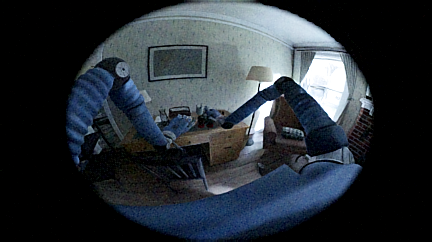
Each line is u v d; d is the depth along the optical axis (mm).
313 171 112
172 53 826
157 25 491
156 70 880
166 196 715
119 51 517
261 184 123
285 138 1200
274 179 129
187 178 656
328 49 618
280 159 1336
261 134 2068
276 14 374
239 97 1507
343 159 90
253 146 1684
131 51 601
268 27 778
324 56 787
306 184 97
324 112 190
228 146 1082
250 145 1704
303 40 840
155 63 824
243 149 1610
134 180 804
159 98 1095
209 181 1005
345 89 725
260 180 131
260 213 53
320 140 162
